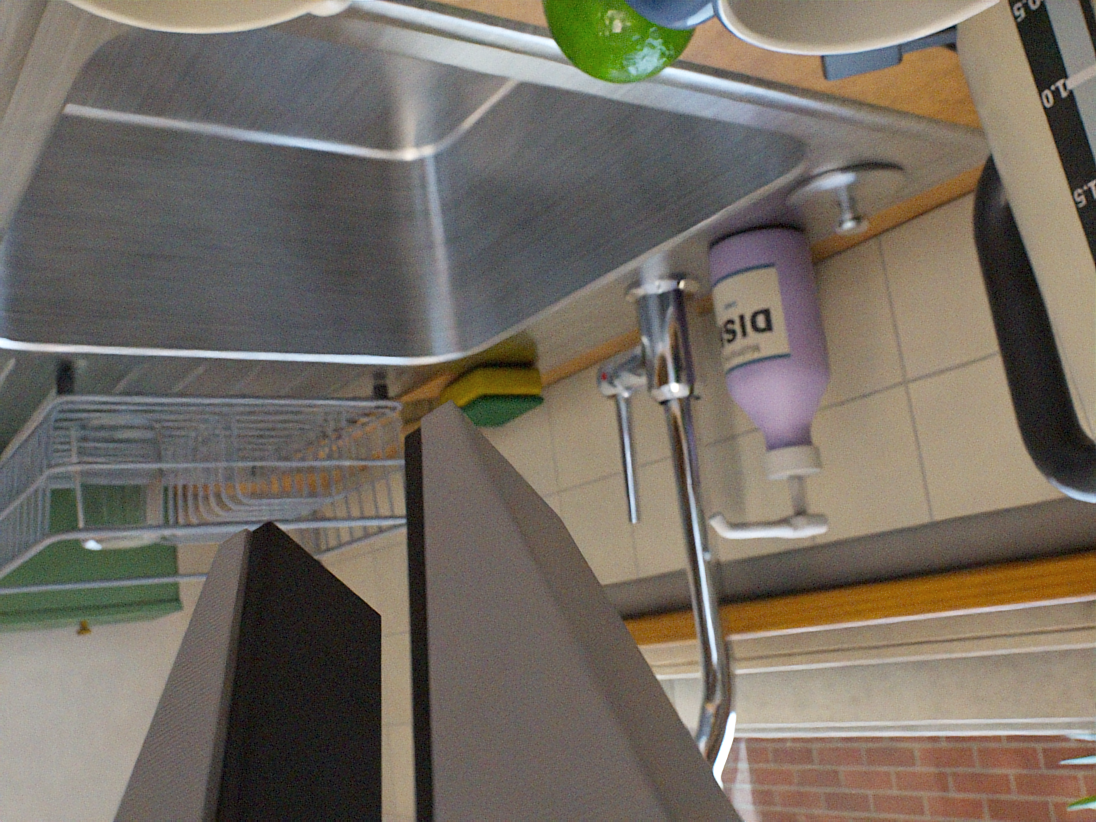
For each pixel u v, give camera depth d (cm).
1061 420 47.7
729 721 73.6
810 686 100.5
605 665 5.9
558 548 7.5
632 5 30.7
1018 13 37.5
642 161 74.7
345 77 82.4
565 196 81.8
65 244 80.4
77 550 123.0
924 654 85.6
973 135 61.2
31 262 78.9
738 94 53.0
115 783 133.8
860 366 77.3
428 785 5.8
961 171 65.9
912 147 62.0
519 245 86.8
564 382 106.0
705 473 77.6
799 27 30.4
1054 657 81.5
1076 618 75.7
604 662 5.9
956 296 71.1
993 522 69.7
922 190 68.2
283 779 7.0
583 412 103.5
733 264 71.7
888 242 75.5
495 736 5.6
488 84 85.9
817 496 80.2
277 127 88.5
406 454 7.9
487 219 90.4
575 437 104.4
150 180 84.5
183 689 7.5
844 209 66.2
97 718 134.4
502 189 88.4
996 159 41.4
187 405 91.4
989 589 66.4
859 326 77.4
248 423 100.1
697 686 112.6
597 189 78.7
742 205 67.8
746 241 71.5
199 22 32.6
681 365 77.8
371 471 105.4
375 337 92.3
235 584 8.0
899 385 74.6
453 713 5.9
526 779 5.3
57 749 131.4
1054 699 81.5
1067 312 38.2
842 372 78.6
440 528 7.1
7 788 127.8
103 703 135.2
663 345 78.3
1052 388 48.1
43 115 47.6
